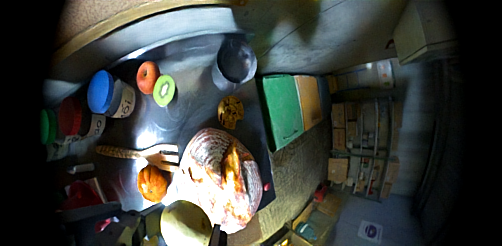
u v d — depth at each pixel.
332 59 0.604
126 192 0.106
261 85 0.586
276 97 0.639
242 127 0.299
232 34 0.232
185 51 0.210
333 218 1.588
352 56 0.506
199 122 0.240
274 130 0.631
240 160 0.199
